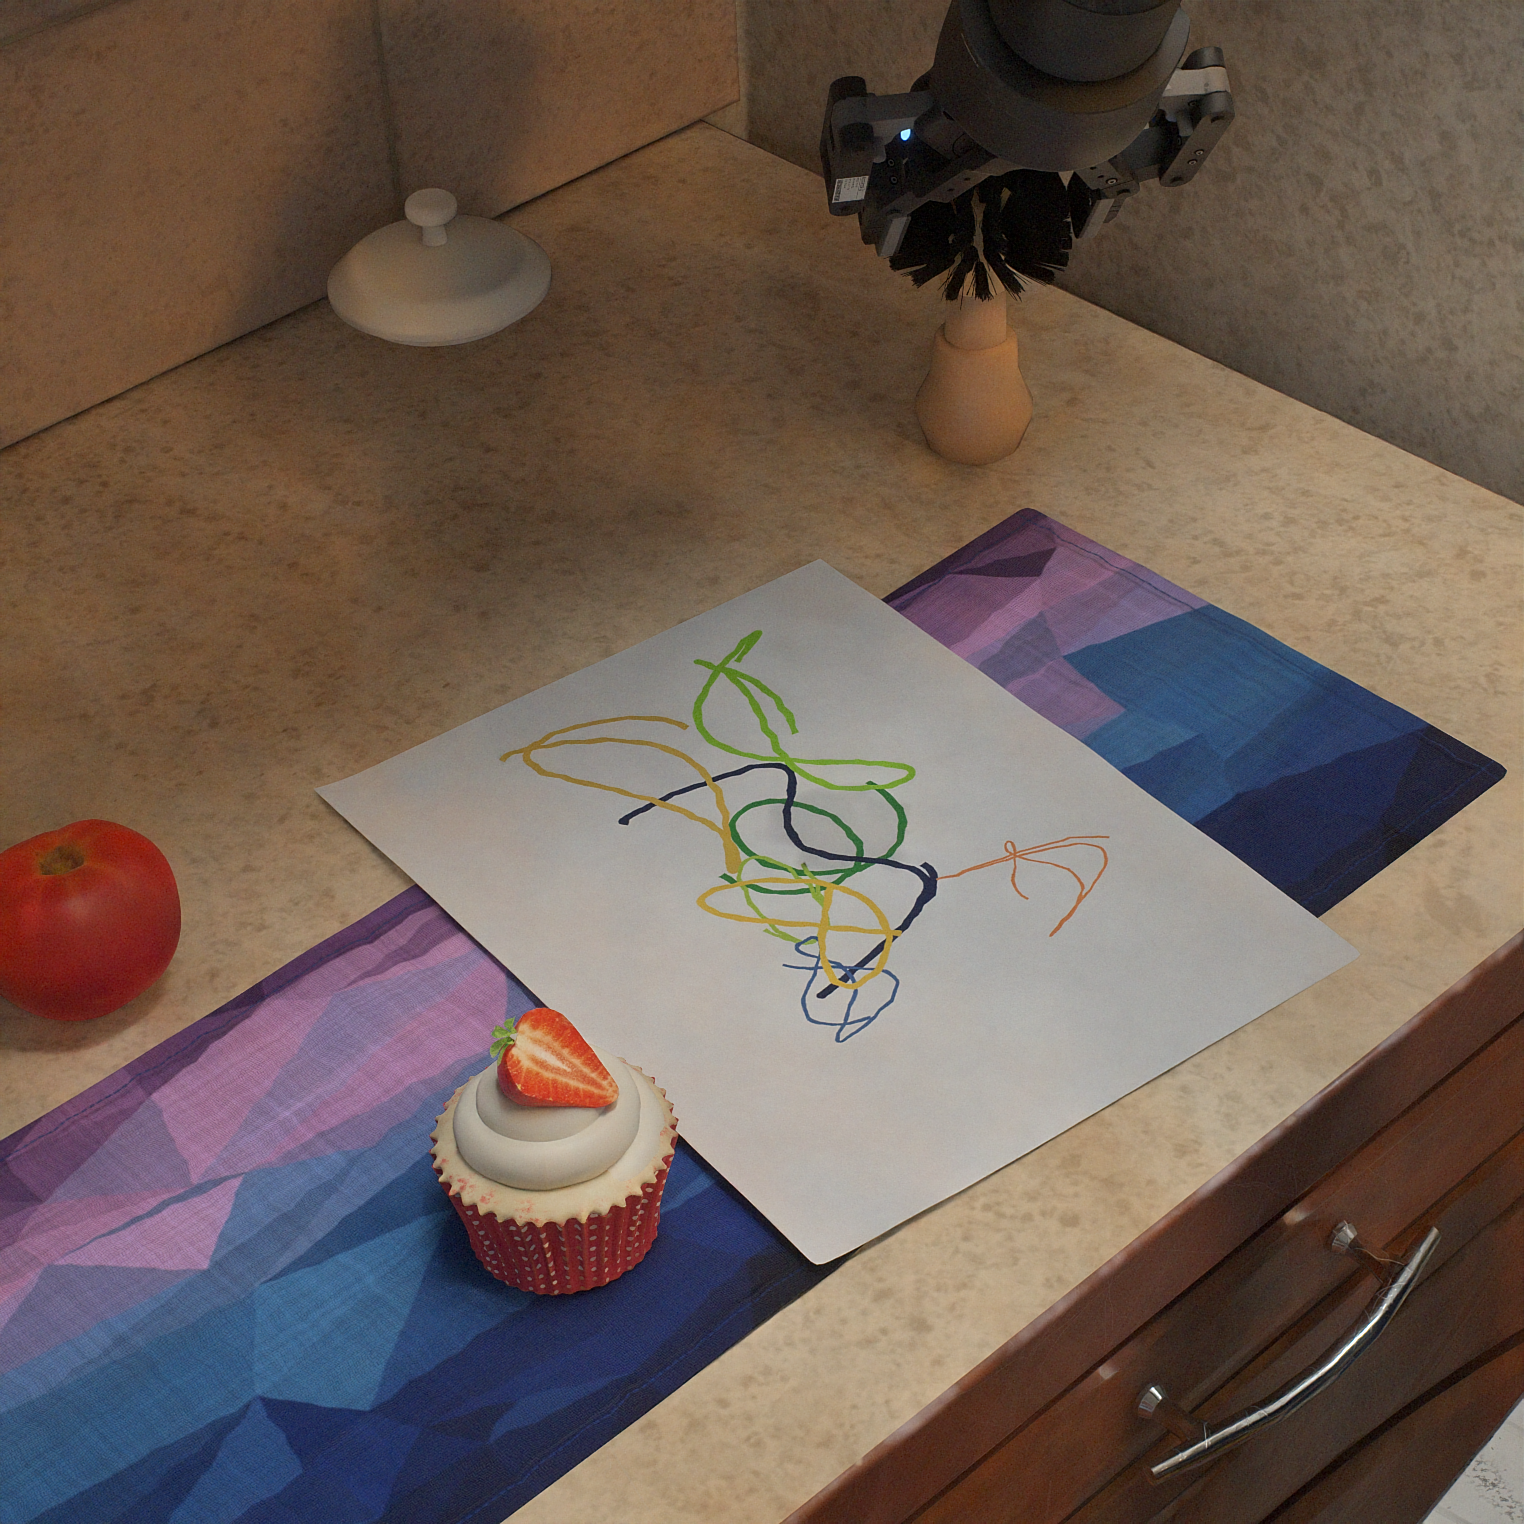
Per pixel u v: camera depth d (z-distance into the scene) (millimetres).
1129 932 994
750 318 1298
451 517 1193
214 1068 962
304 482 1216
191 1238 909
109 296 1241
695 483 1205
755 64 1441
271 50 1243
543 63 1348
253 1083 957
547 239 1356
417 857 1033
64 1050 974
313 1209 915
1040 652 1111
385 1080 954
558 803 1055
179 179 1239
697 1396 858
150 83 1210
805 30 1403
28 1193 925
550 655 1123
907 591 1143
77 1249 906
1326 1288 1057
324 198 1296
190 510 1203
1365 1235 1058
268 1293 889
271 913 1020
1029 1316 876
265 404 1261
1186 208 1278
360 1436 849
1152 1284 911
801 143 1442
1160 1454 1020
